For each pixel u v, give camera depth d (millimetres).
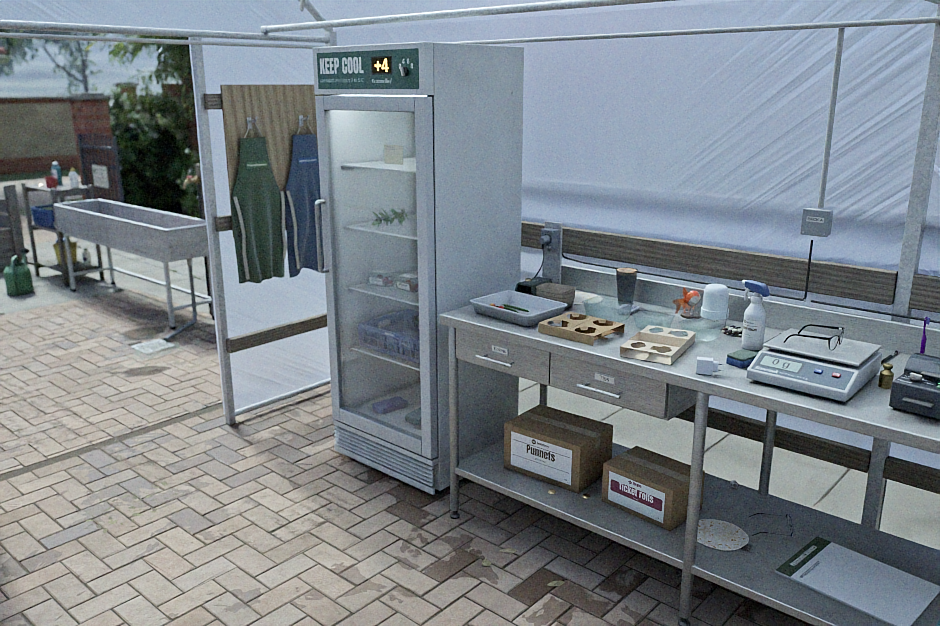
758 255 2973
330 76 3376
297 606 2808
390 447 3635
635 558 3080
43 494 3587
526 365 2920
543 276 3527
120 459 3919
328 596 2864
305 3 4195
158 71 10609
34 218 7555
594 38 3241
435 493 3571
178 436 4175
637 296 3302
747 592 2502
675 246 3194
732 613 2764
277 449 4022
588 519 2903
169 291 5934
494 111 3351
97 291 7149
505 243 3568
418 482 3553
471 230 3378
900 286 2683
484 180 3383
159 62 11150
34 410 4521
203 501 3519
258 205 4089
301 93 4207
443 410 3453
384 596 2862
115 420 4392
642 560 3067
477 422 3651
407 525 3320
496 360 3016
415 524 3328
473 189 3340
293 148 4200
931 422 2115
